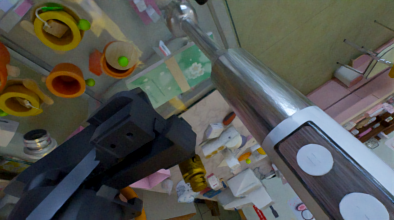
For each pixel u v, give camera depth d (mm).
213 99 513
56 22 223
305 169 96
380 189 75
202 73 409
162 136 82
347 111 2196
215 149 642
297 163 100
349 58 2469
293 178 109
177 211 2122
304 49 1936
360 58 2450
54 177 95
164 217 1957
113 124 75
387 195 73
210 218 4596
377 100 2073
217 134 616
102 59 268
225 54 171
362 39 2244
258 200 1206
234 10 1298
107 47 255
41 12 227
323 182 90
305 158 97
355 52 2414
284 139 109
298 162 99
